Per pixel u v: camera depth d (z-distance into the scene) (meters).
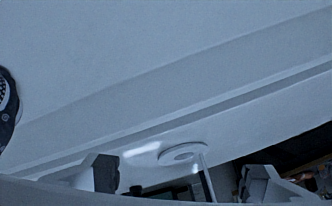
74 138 0.552
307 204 0.076
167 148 0.907
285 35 0.472
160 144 0.862
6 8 0.318
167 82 0.514
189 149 0.915
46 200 0.072
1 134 0.376
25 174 0.657
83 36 0.407
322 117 1.068
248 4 0.422
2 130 0.378
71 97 0.538
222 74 0.496
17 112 0.429
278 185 0.105
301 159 1.935
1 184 0.076
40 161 0.583
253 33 0.483
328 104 0.944
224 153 1.120
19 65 0.420
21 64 0.420
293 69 0.475
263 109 0.814
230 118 0.811
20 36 0.369
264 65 0.481
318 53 0.461
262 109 0.812
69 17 0.367
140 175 1.123
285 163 1.962
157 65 0.514
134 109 0.527
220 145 1.012
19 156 0.582
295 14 0.463
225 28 0.463
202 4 0.405
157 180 1.259
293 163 1.942
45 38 0.388
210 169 3.113
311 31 0.462
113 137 0.550
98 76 0.501
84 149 0.572
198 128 0.819
